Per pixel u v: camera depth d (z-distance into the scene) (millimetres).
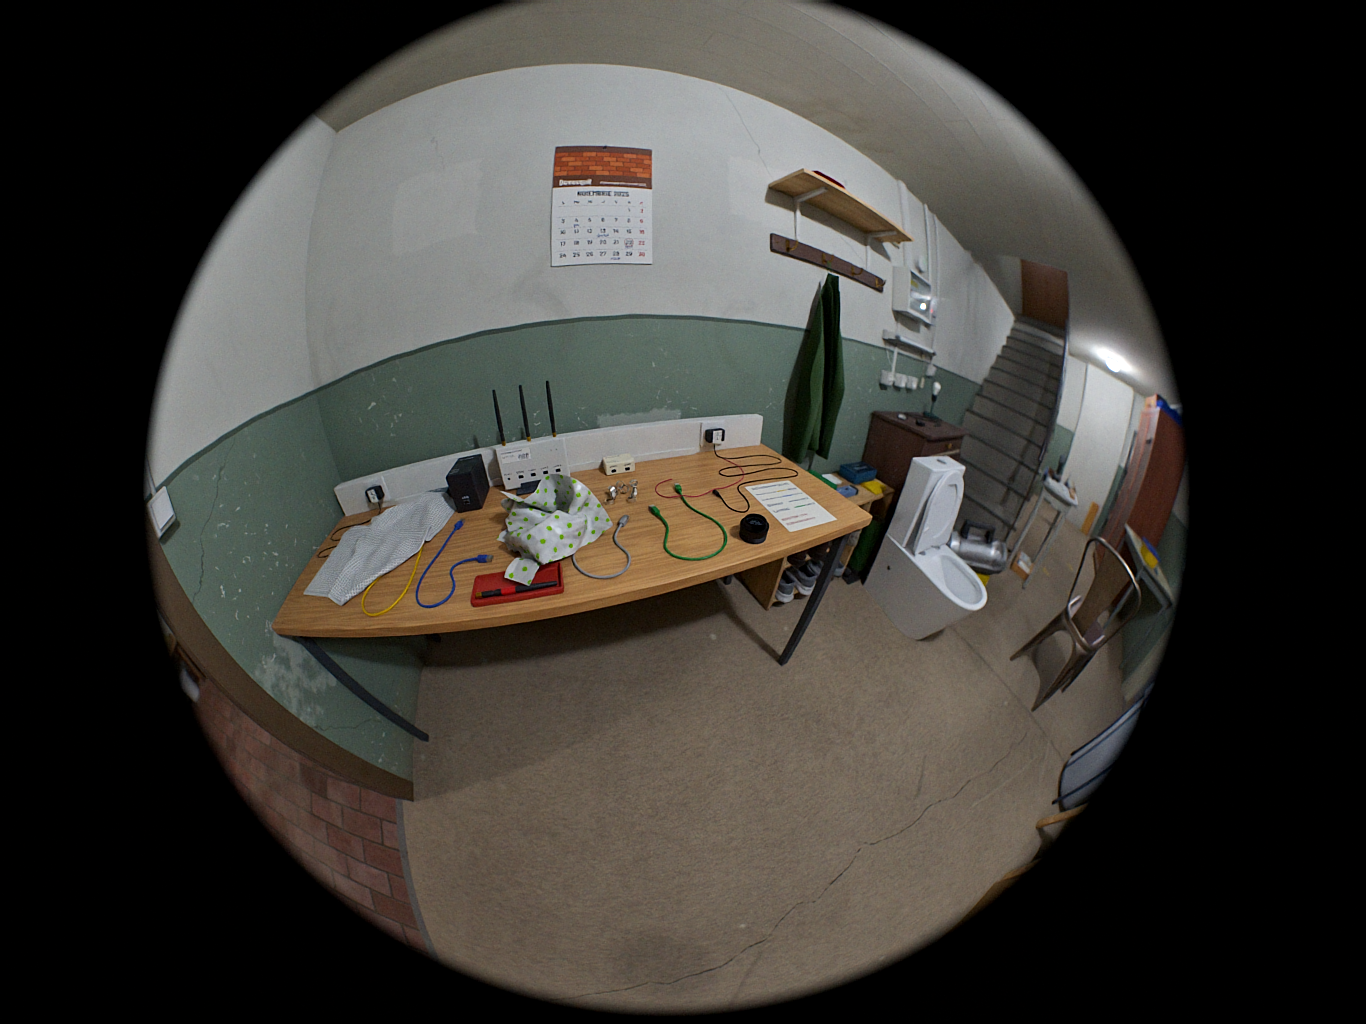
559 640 1159
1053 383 1114
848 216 716
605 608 1331
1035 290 1236
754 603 1346
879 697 828
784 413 1156
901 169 539
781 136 516
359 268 385
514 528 594
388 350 569
